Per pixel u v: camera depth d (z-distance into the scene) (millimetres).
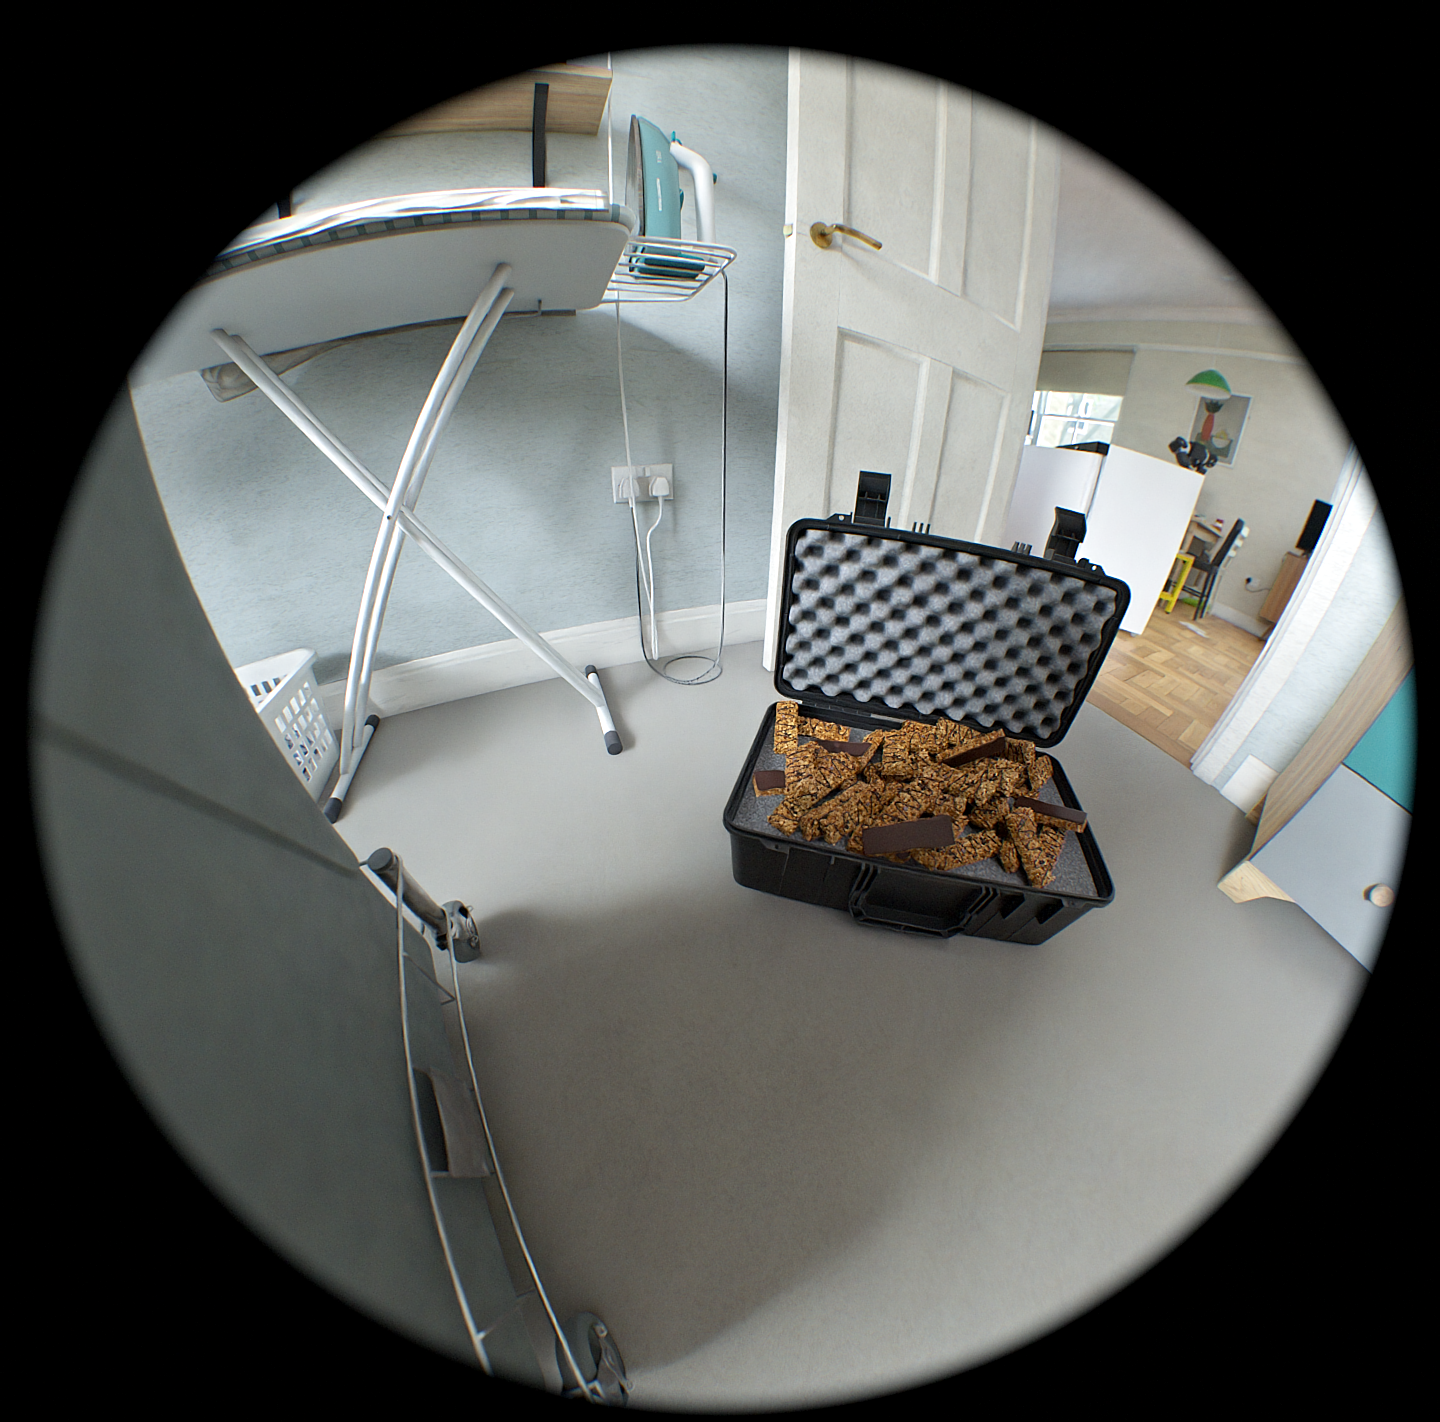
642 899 535
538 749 796
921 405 770
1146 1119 240
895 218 482
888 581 520
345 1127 114
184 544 463
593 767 755
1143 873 516
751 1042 384
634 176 329
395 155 259
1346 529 299
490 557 814
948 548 488
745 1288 187
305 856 191
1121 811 638
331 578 673
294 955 145
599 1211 238
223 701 143
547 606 936
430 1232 112
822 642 617
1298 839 325
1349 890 243
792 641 626
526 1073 340
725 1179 270
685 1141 299
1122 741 832
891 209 467
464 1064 337
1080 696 508
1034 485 1549
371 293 319
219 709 138
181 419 345
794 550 546
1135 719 917
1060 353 2864
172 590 109
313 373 443
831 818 445
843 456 792
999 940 463
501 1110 304
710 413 811
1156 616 1979
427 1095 194
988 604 495
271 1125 78
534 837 614
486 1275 119
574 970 446
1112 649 1366
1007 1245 186
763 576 1124
